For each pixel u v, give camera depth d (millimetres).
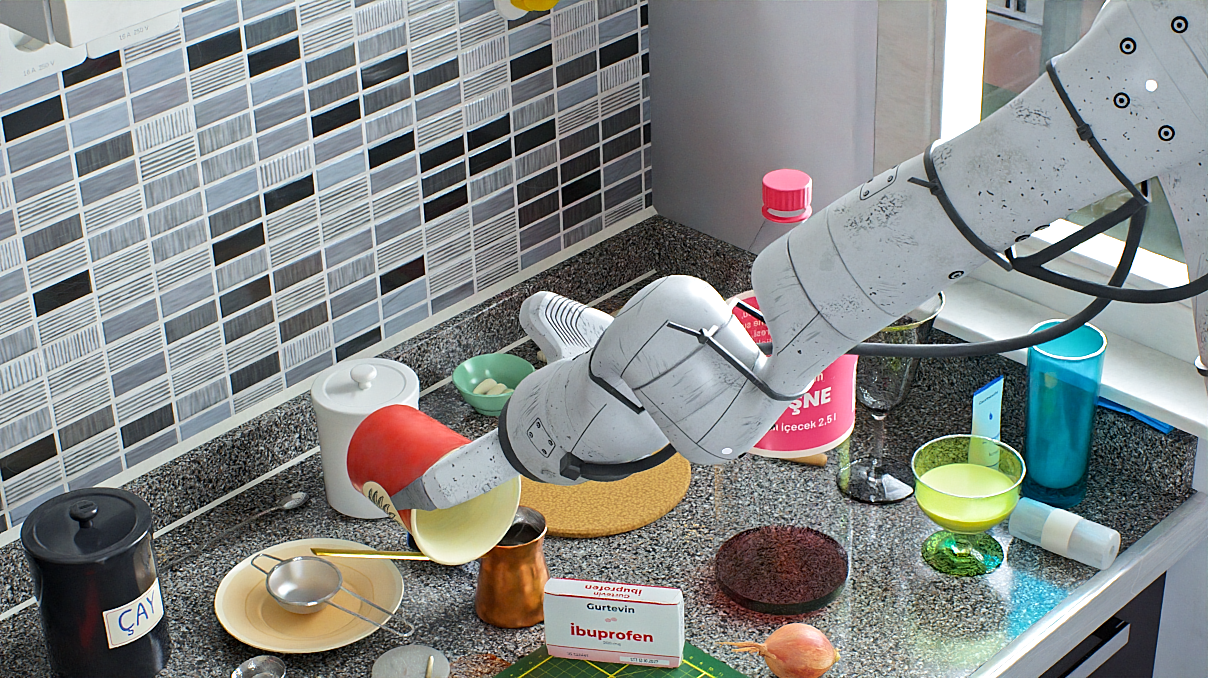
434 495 1368
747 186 2078
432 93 1909
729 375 1169
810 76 1963
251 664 1645
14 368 1680
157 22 1614
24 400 1698
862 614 1702
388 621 1712
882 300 1119
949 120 1932
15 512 1729
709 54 2044
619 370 1186
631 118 2117
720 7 2009
